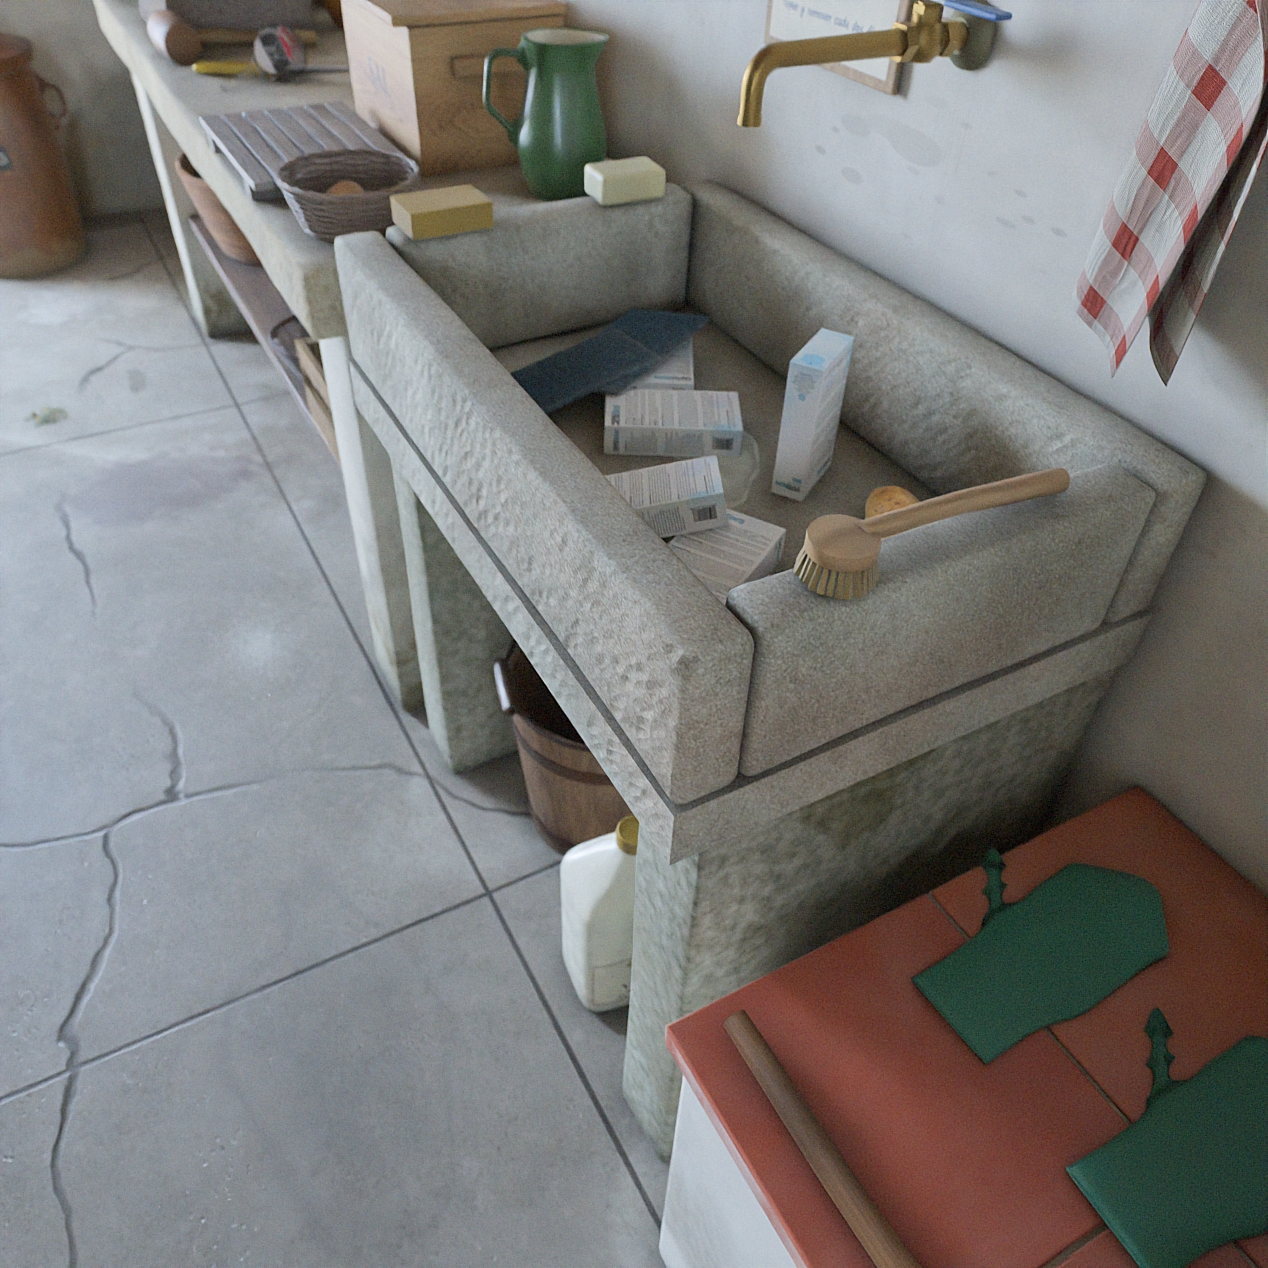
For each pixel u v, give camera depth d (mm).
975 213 1019
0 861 1547
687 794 762
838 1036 838
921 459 1092
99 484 2284
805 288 1179
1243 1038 843
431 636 1500
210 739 1741
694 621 699
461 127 1478
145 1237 1179
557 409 1209
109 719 1767
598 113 1382
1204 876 967
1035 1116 795
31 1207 1198
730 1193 867
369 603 1772
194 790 1659
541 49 1307
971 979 869
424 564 1403
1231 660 919
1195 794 998
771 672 721
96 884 1523
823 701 777
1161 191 778
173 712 1784
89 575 2050
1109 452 883
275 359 2057
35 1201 1203
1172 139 756
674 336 1230
